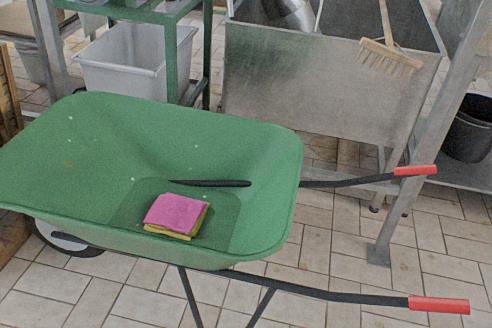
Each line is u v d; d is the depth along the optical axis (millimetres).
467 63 1191
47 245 1636
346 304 1536
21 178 1189
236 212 1403
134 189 1450
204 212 1382
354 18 2086
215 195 1460
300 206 1930
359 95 1591
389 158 1749
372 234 1827
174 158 1499
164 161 1508
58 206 1232
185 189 1472
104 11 1665
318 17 1478
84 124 1444
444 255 1765
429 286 1631
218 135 1450
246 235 1264
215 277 1582
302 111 1686
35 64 2503
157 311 1452
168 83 1803
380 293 1587
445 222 1926
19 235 1591
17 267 1546
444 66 3369
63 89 1567
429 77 1491
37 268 1549
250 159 1452
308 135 2405
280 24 2186
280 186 1268
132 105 1476
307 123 1715
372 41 1368
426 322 1504
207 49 2277
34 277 1518
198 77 2861
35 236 1666
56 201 1236
